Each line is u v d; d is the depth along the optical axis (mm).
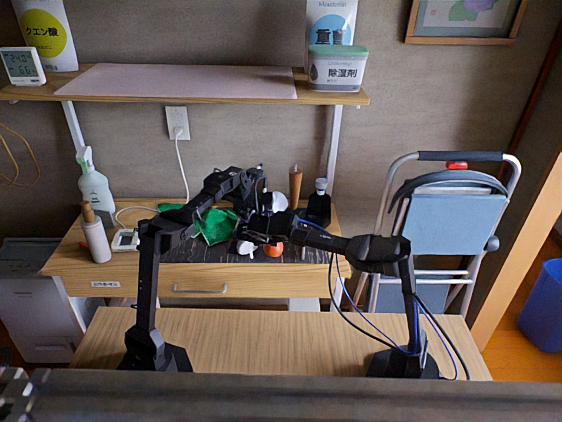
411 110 1313
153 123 1327
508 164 1419
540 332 1740
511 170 1410
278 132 1353
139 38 1167
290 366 1042
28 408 151
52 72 1097
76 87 973
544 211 1278
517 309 1970
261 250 1237
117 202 1452
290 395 161
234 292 1241
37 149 1378
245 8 1124
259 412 151
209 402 154
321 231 948
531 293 1774
